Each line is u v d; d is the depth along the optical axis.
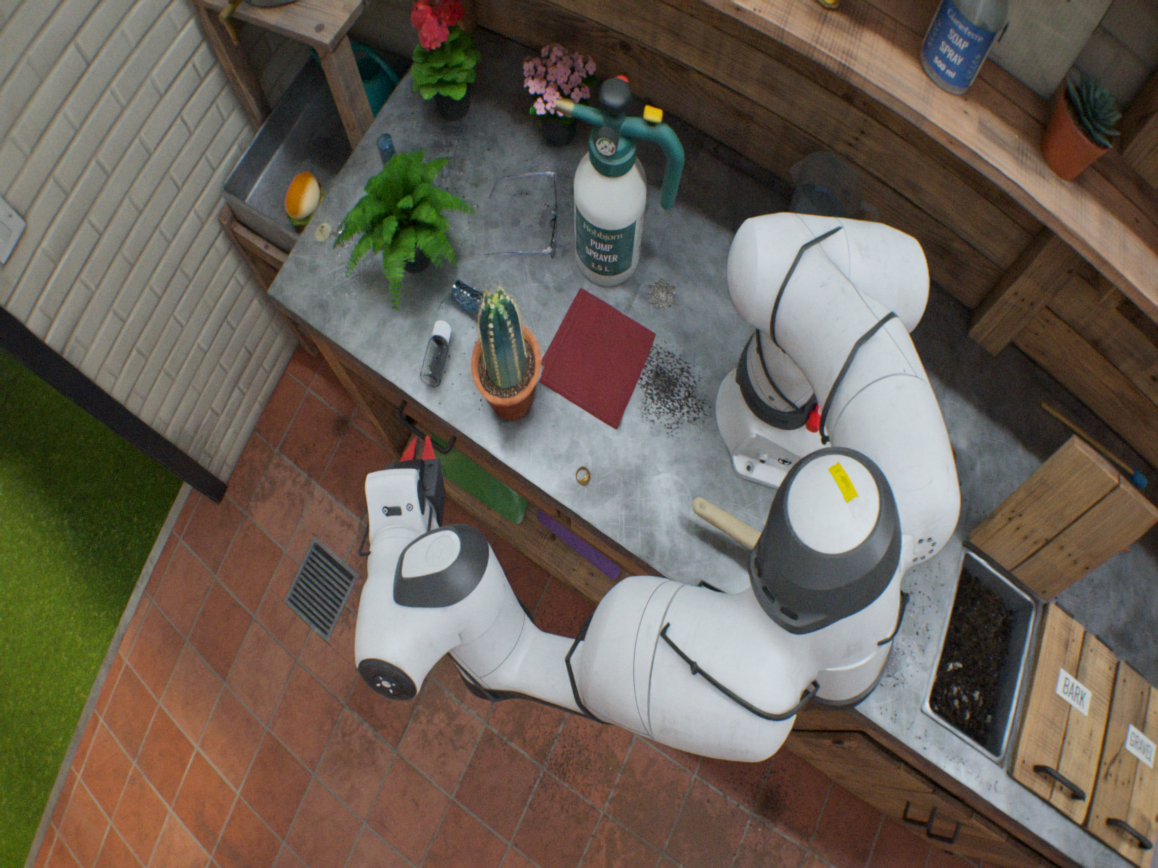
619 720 0.494
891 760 0.995
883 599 0.394
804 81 0.891
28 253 1.003
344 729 1.741
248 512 1.930
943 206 0.881
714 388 0.977
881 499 0.380
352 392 1.429
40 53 0.864
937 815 1.089
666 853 1.606
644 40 1.023
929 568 0.880
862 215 1.012
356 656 0.612
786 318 0.596
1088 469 0.645
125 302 1.307
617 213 0.880
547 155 1.114
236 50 1.234
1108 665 0.791
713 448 0.952
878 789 1.230
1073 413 0.927
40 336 1.099
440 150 1.133
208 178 1.412
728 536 0.915
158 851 1.657
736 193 1.072
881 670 0.473
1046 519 0.737
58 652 1.853
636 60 1.068
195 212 1.419
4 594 1.923
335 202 1.119
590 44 1.099
